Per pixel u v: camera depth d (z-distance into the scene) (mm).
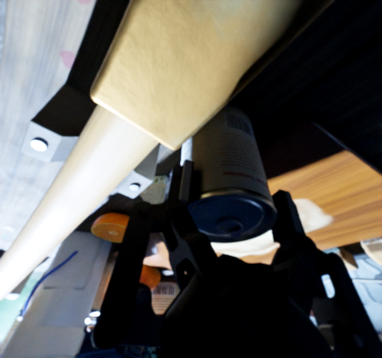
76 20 159
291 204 157
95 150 129
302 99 198
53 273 364
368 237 369
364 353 111
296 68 178
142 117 105
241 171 143
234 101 200
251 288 107
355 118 213
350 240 381
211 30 77
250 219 159
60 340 326
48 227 205
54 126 161
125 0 149
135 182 202
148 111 102
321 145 221
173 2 72
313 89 191
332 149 224
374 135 228
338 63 181
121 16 155
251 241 400
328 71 185
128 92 95
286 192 163
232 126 178
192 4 72
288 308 99
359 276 1323
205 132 176
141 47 82
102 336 77
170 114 103
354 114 209
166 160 262
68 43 170
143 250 98
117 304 83
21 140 245
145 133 117
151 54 84
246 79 90
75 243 400
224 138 166
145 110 102
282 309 101
